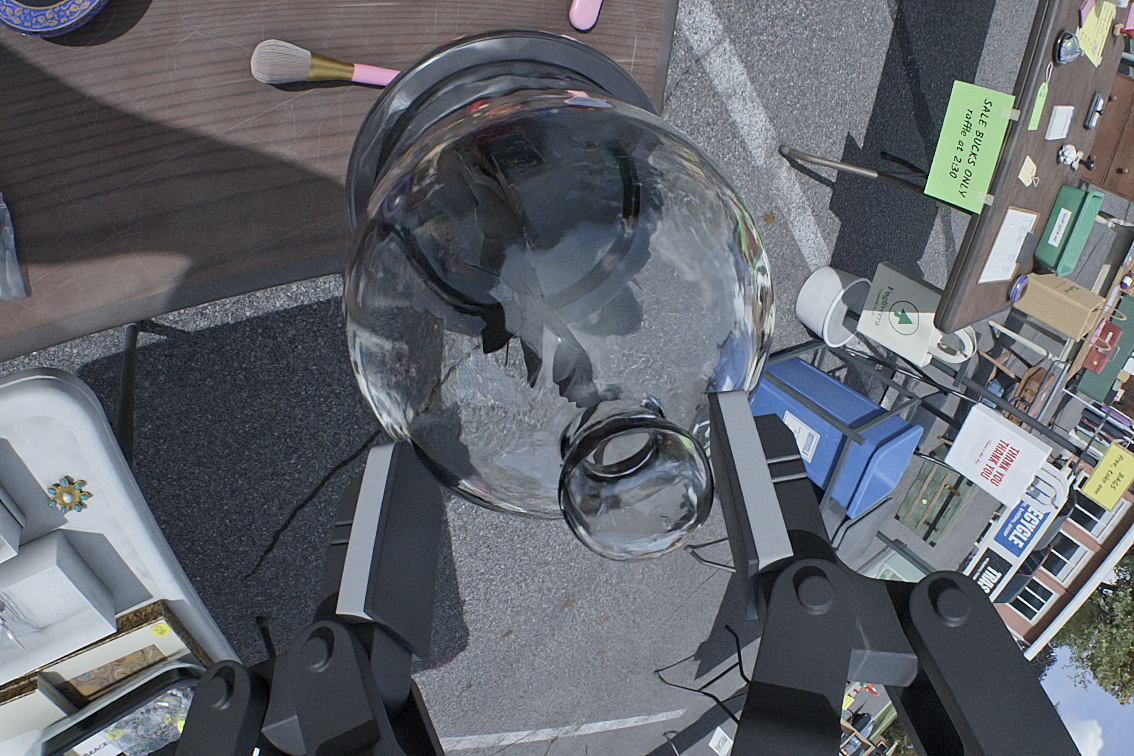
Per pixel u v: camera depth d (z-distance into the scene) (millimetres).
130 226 320
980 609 75
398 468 102
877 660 79
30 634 368
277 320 1086
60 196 272
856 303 2299
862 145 2053
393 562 93
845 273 2264
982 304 1595
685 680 4068
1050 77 1151
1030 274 1762
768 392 2271
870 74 1860
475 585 1976
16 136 230
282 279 428
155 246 341
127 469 425
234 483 1187
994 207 1299
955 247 3092
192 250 364
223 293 398
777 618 77
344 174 418
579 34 478
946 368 2029
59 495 353
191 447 1072
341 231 442
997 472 1872
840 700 69
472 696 2355
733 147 1665
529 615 2299
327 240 438
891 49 1854
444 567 1825
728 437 101
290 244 418
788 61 1602
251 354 1080
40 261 280
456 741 2482
